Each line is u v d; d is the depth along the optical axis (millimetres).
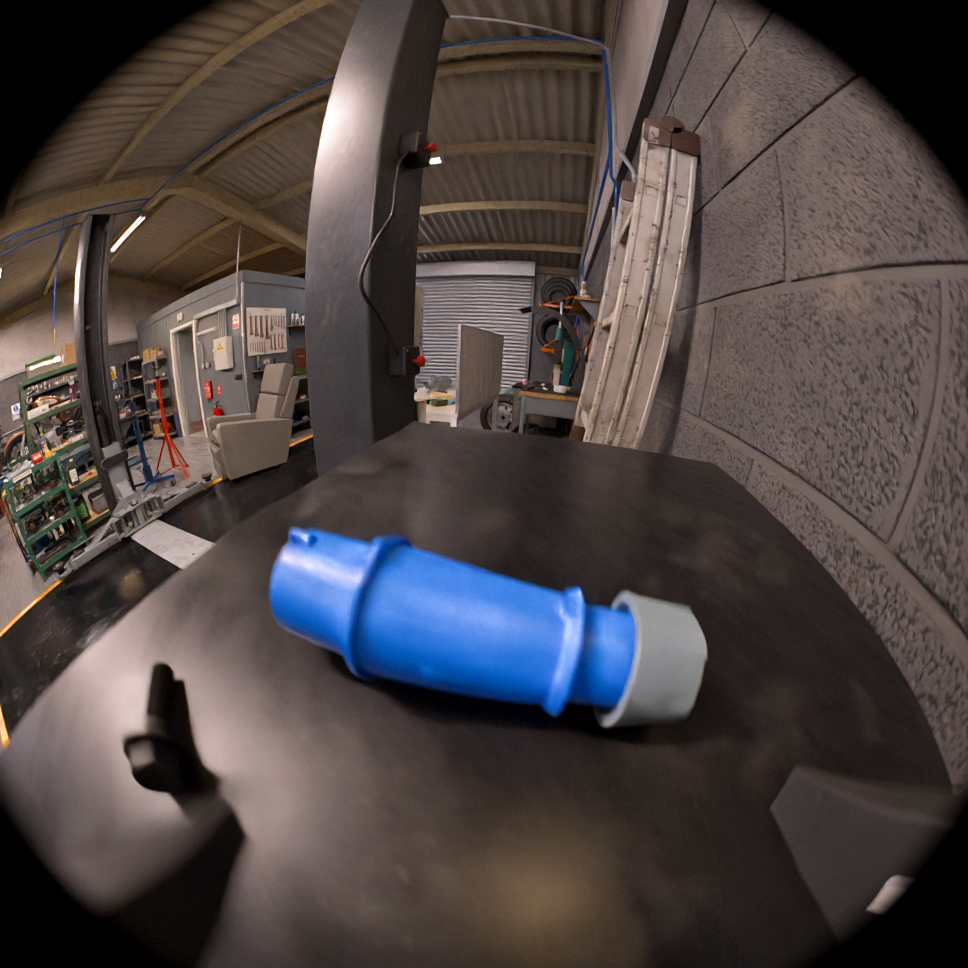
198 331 3593
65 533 1324
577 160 2307
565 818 69
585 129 1772
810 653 111
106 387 1542
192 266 3911
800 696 91
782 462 283
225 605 134
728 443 419
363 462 328
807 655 111
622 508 261
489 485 289
